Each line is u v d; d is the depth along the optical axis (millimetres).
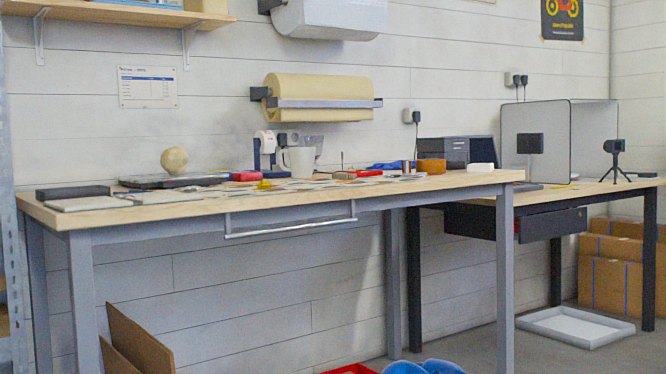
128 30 2074
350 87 2414
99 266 2063
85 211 1324
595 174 3112
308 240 2552
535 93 3377
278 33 2412
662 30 3511
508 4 3202
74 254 1336
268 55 2392
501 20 3177
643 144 3654
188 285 2253
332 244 2626
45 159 1946
